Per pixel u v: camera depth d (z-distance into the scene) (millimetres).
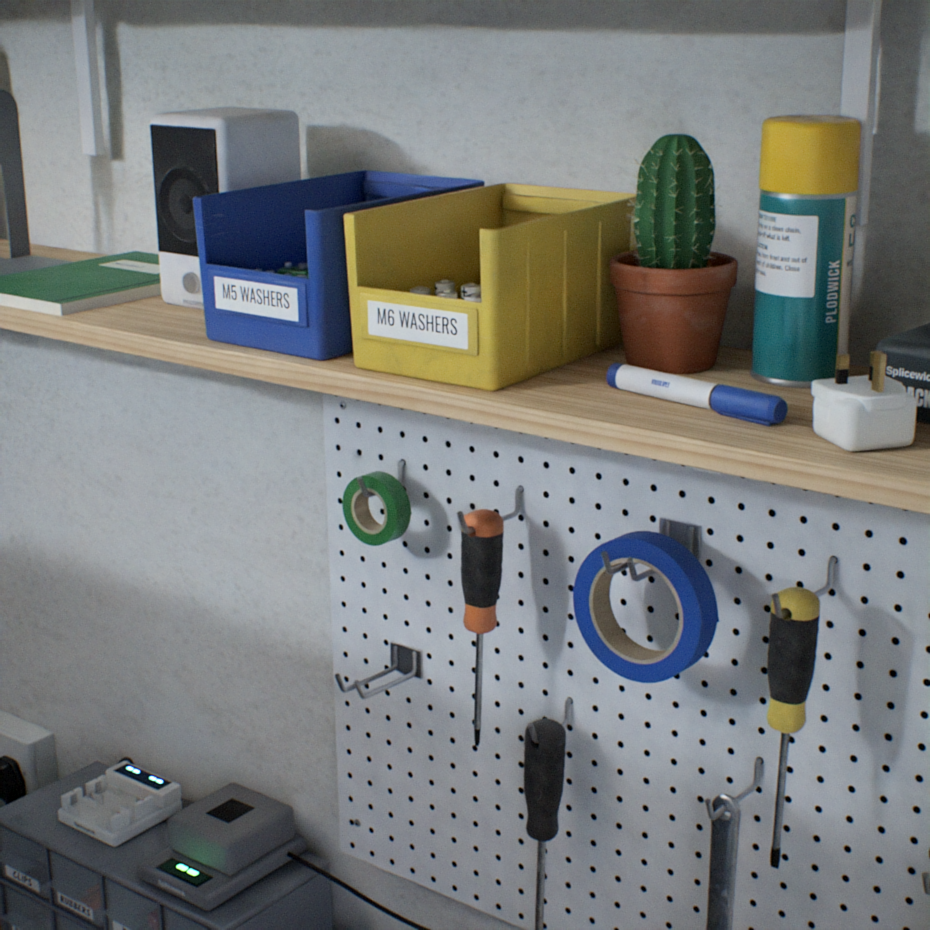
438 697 1426
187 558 1663
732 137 1162
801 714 1117
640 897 1337
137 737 1793
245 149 1278
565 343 1113
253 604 1616
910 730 1142
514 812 1403
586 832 1356
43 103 1629
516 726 1376
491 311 1041
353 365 1135
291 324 1150
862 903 1202
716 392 997
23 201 1566
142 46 1519
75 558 1784
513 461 1307
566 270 1098
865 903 1201
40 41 1608
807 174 1020
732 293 1193
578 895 1379
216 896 1516
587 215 1112
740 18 1135
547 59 1243
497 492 1326
